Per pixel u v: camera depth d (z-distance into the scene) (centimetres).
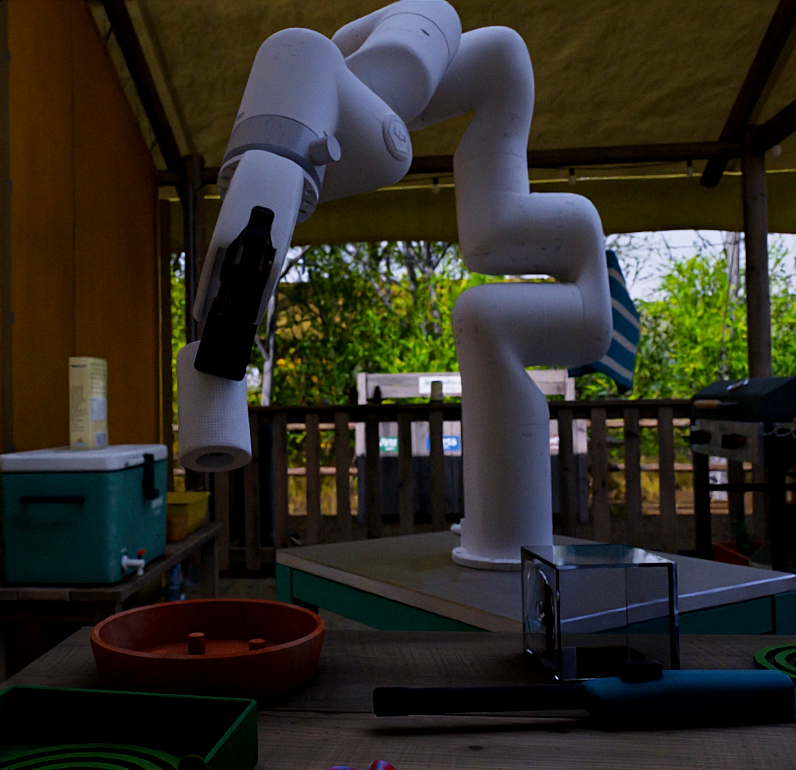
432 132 447.7
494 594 82.3
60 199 324.6
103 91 372.9
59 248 322.8
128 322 401.1
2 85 278.7
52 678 59.7
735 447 260.5
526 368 801.5
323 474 722.4
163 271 453.5
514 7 370.5
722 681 49.4
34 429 298.3
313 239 495.3
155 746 46.2
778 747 45.7
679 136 443.8
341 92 68.1
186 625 66.2
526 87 100.3
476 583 87.3
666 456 430.6
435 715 51.4
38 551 236.7
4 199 278.1
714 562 96.0
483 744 47.0
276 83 65.1
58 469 236.1
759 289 426.0
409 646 65.9
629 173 471.2
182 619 66.2
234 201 57.7
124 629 62.9
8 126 282.5
